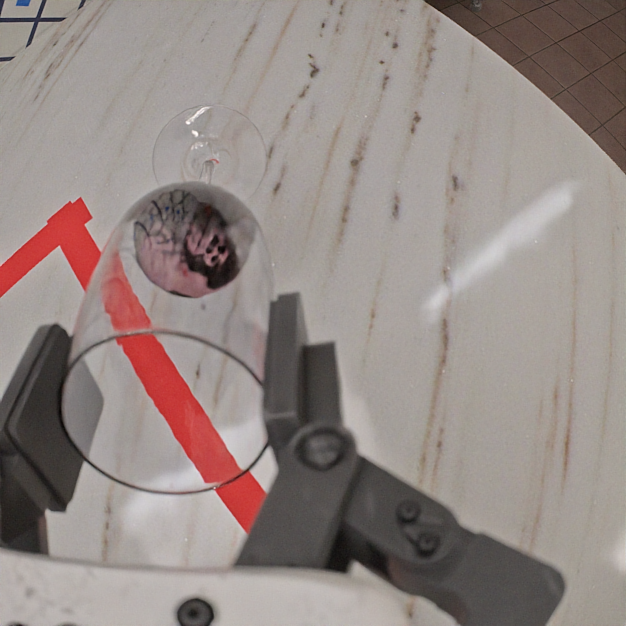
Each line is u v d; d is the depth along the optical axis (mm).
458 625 73
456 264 426
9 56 558
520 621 63
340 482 81
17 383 108
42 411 111
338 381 109
